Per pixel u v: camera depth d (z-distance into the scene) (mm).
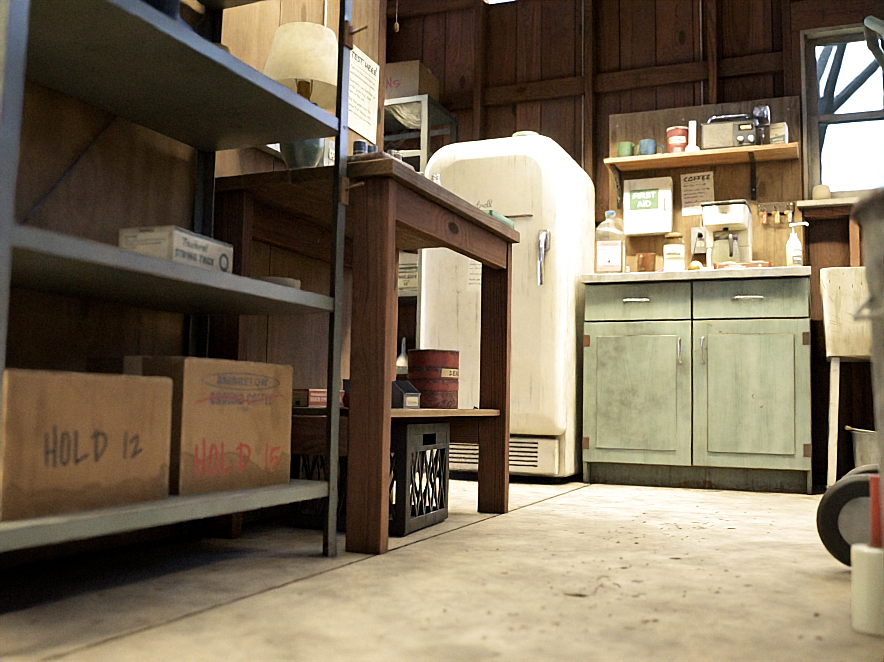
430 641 1213
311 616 1339
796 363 3400
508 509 2760
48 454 1239
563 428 3597
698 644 1216
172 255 1531
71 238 1221
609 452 3669
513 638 1237
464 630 1276
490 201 3759
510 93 4590
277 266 2405
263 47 2351
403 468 2169
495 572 1723
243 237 2111
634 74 4329
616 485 3656
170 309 1922
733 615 1389
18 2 1132
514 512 2687
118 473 1376
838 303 3287
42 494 1228
